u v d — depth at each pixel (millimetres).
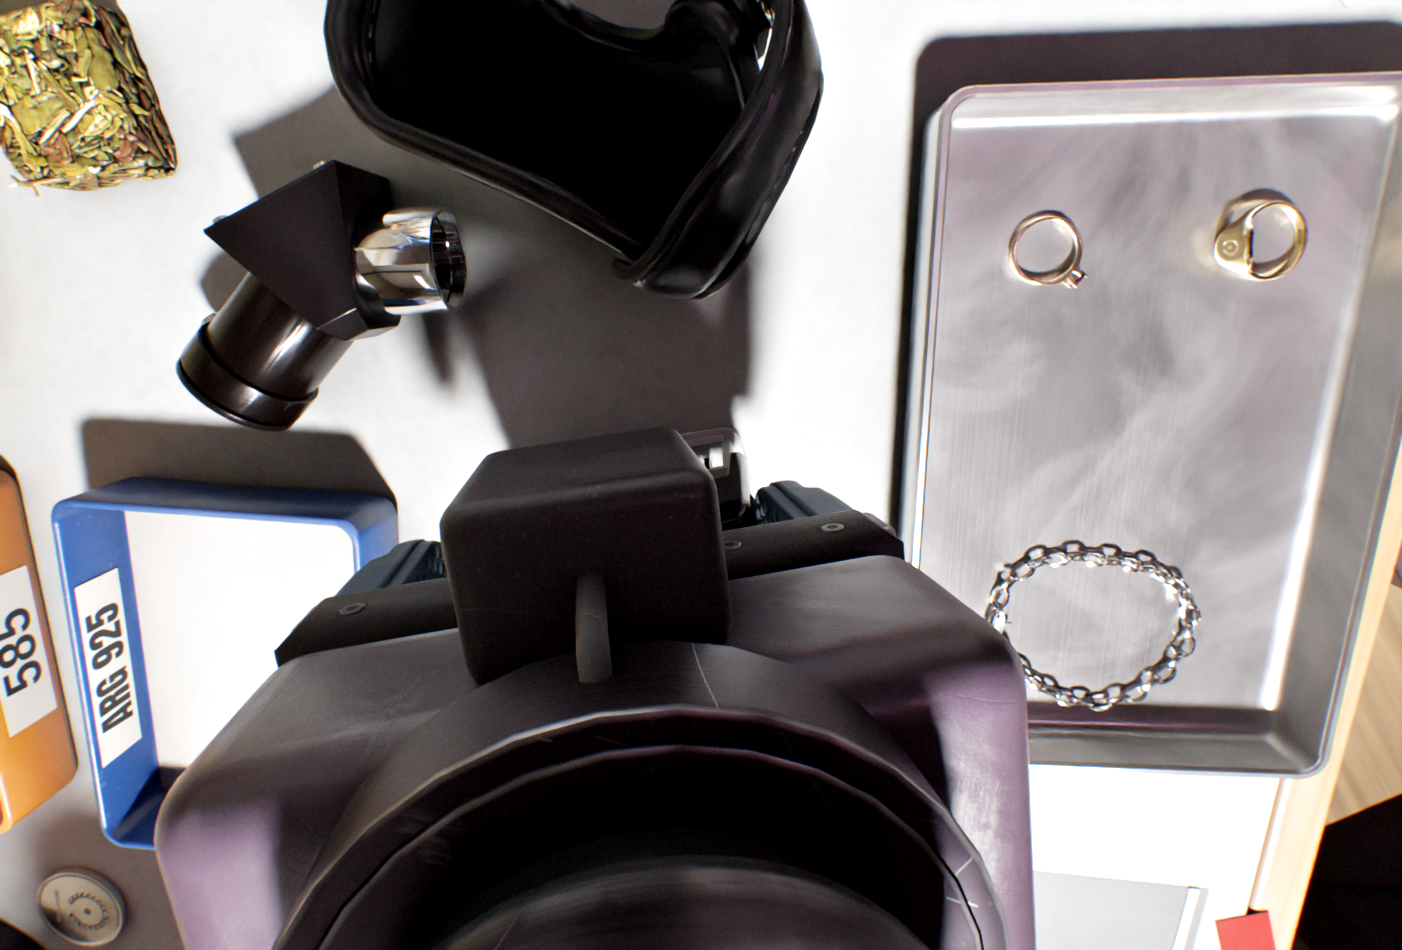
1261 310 210
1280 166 201
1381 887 1249
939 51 204
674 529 78
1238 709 238
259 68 218
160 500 226
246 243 195
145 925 300
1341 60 197
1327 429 215
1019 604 236
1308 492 220
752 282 222
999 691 74
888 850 60
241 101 221
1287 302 209
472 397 237
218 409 205
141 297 237
